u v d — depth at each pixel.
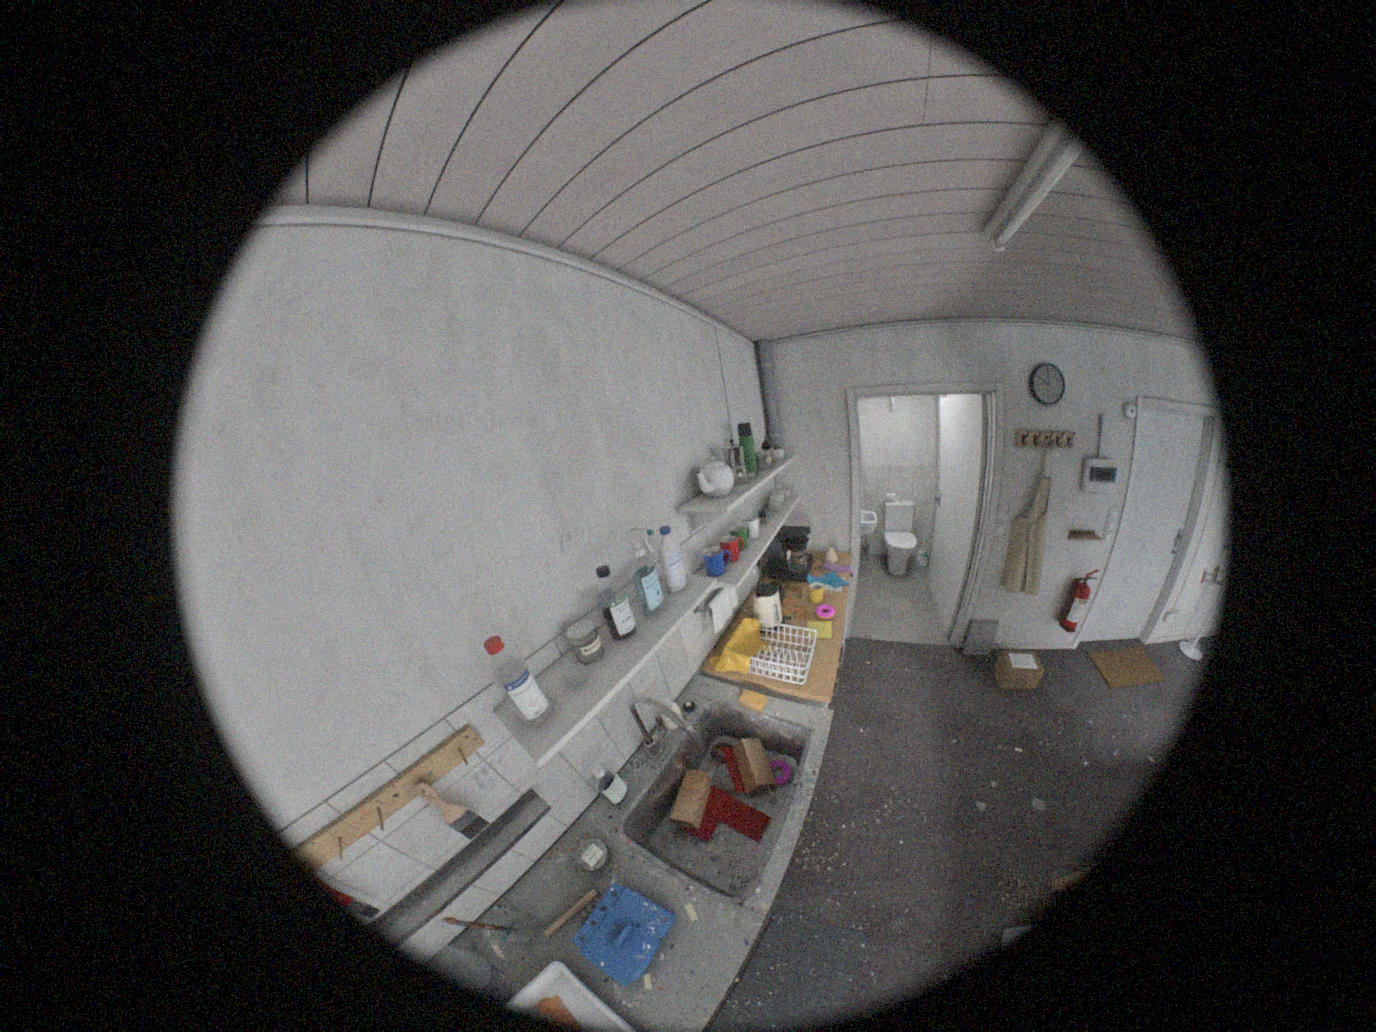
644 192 0.399
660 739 0.804
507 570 0.510
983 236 0.408
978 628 1.534
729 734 1.021
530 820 0.386
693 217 0.510
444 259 0.311
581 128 0.206
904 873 0.521
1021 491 1.207
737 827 0.635
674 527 1.031
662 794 0.712
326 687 0.181
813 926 0.427
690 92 0.171
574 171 0.296
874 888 0.511
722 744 0.968
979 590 1.517
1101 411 0.726
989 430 1.276
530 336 0.518
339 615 0.227
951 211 0.362
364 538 0.275
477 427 0.446
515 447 0.522
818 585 1.518
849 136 0.237
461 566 0.426
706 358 1.215
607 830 0.523
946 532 2.094
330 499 0.226
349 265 0.170
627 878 0.388
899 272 0.756
